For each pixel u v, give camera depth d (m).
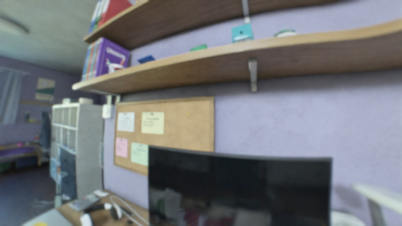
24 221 1.108
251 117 0.502
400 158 0.298
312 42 0.240
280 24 0.495
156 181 0.417
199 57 0.344
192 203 0.357
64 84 3.339
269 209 0.276
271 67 0.387
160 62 0.398
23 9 1.220
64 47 2.084
